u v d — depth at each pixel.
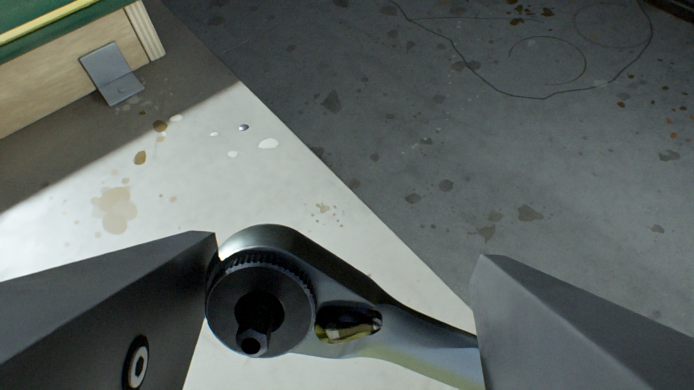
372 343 0.097
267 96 1.690
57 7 0.443
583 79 1.608
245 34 1.908
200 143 0.426
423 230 1.326
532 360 0.070
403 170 1.452
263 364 0.309
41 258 0.370
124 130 0.443
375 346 0.098
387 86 1.667
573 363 0.058
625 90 1.563
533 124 1.513
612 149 1.430
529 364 0.071
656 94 1.542
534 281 0.080
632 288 1.181
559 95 1.575
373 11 1.924
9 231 0.388
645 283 1.185
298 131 1.581
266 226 0.094
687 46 1.658
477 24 1.821
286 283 0.085
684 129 1.451
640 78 1.588
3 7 0.500
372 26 1.868
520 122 1.522
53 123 0.457
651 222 1.280
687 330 1.111
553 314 0.064
